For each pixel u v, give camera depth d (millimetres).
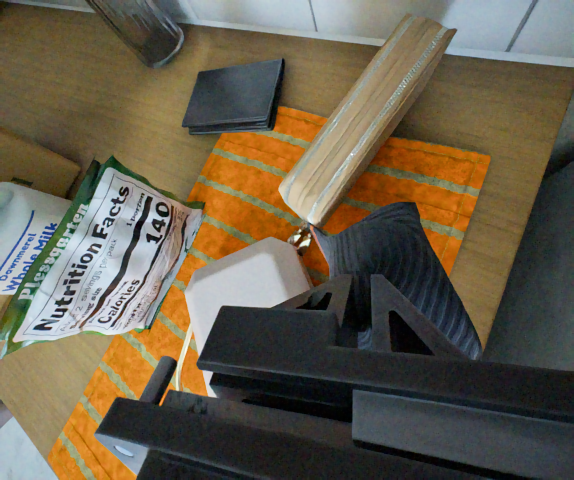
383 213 144
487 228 261
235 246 335
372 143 221
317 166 226
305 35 393
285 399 69
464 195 271
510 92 287
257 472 51
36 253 349
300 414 63
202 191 373
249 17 415
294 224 319
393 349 106
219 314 81
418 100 316
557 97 272
